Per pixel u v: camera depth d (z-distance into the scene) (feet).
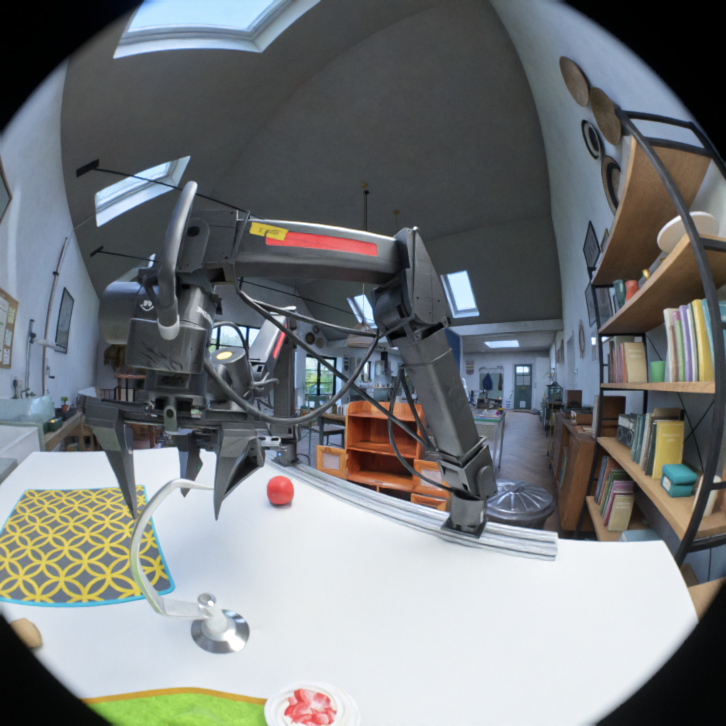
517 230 11.950
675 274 0.774
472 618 0.544
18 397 1.529
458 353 10.890
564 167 4.622
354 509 1.514
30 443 1.308
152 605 0.325
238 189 10.227
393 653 0.444
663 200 0.707
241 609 0.587
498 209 10.986
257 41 1.996
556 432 7.273
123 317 0.498
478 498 1.034
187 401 0.567
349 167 9.335
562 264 10.630
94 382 11.120
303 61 3.316
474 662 0.344
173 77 1.737
